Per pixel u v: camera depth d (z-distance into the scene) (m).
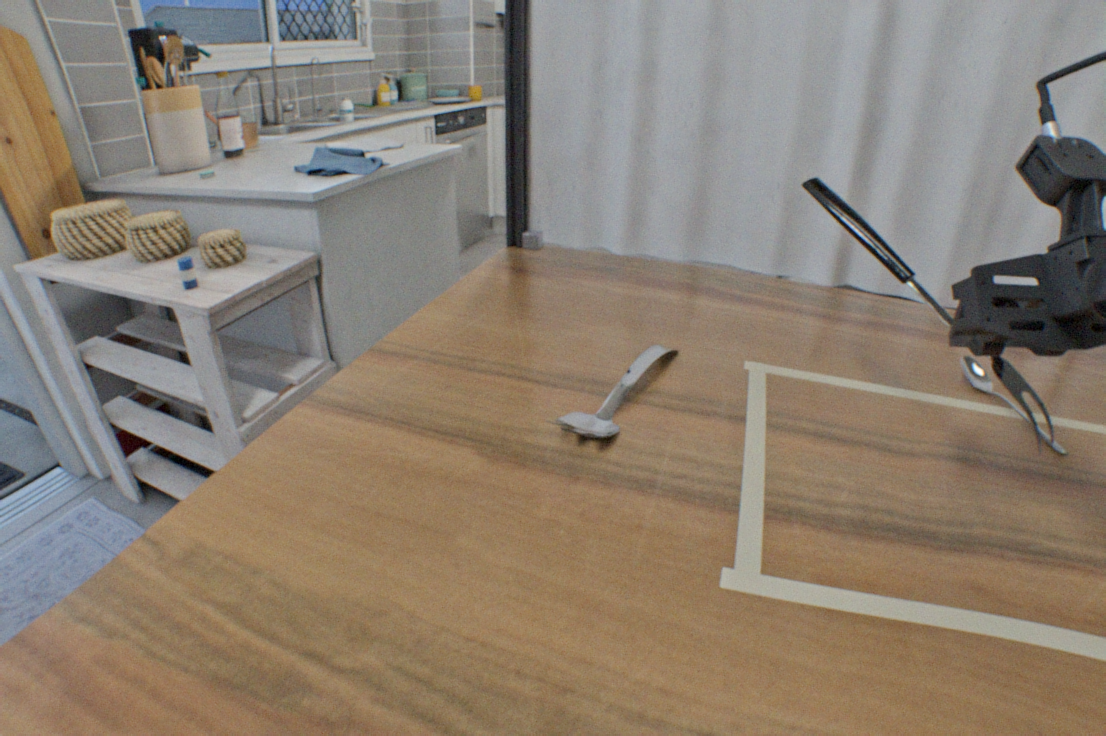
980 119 0.696
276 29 2.390
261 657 0.310
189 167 1.411
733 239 0.931
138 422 1.341
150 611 0.328
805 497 0.454
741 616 0.353
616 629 0.346
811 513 0.437
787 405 0.577
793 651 0.327
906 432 0.534
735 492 0.461
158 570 0.359
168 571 0.359
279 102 2.379
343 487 0.455
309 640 0.325
